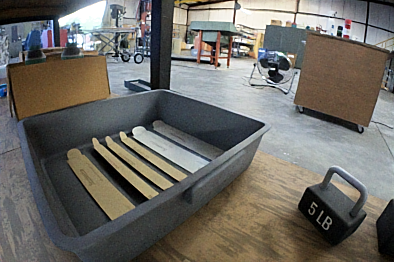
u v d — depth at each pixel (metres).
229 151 0.275
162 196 0.184
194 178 0.214
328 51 1.457
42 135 0.345
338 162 0.999
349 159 1.036
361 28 10.199
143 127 0.521
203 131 0.498
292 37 8.299
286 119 1.613
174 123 0.561
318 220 0.255
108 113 0.459
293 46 8.408
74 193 0.287
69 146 0.397
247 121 0.416
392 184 0.781
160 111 0.583
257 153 0.473
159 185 0.330
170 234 0.249
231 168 0.263
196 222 0.273
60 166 0.344
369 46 1.203
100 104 0.438
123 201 0.287
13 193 0.257
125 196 0.300
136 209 0.165
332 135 1.374
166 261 0.210
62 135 0.380
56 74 0.472
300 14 12.764
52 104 0.477
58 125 0.370
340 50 1.386
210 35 4.361
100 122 0.447
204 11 17.966
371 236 0.227
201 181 0.217
